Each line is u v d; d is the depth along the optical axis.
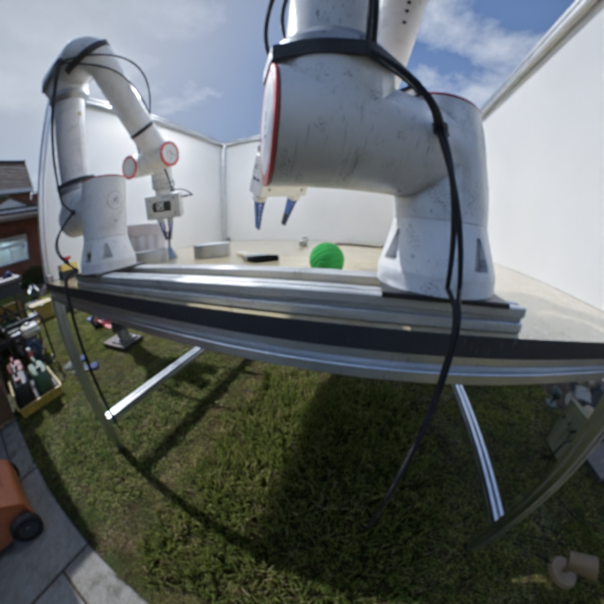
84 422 0.888
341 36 0.096
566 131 0.235
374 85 0.121
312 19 0.096
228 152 1.485
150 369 1.522
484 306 0.186
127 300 0.336
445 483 0.686
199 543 0.478
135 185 0.882
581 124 0.180
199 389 1.380
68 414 0.893
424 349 0.217
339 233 1.454
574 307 0.256
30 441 0.573
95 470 0.633
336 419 1.168
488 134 0.679
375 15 0.079
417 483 0.725
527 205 0.521
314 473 0.832
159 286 0.322
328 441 0.982
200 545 0.471
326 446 0.992
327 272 0.329
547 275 0.447
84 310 0.438
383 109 0.132
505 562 0.248
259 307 0.272
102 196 0.351
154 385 1.081
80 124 0.302
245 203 1.572
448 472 0.736
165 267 0.417
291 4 0.097
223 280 0.288
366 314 0.237
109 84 0.263
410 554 0.414
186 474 0.777
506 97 0.437
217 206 1.562
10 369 0.792
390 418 1.140
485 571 0.256
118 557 0.311
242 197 1.564
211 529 0.547
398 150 0.152
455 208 0.129
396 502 0.624
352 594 0.317
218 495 0.670
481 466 0.548
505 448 0.745
